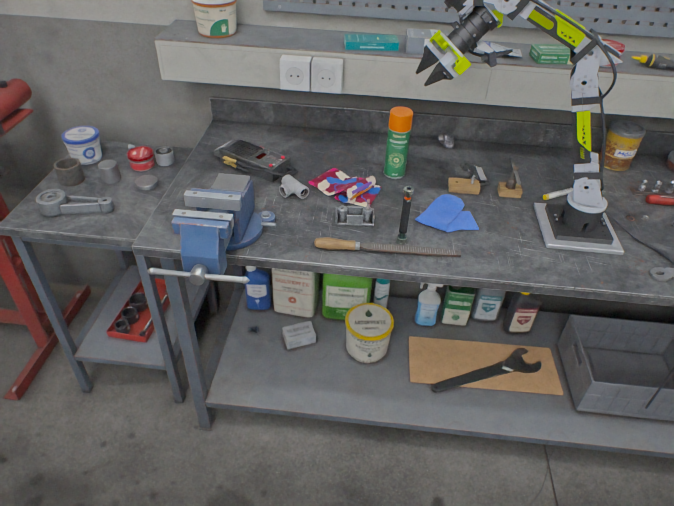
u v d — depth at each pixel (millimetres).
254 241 1301
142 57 1703
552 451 1878
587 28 1493
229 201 1153
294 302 2056
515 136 1730
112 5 1607
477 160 1654
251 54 1477
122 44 1682
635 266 1285
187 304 1516
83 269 2359
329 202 1449
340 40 1518
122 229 1485
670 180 1602
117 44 1684
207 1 1423
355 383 1863
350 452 1848
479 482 1781
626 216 1447
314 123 1774
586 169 1258
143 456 1810
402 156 1511
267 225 1308
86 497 1697
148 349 1889
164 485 1736
